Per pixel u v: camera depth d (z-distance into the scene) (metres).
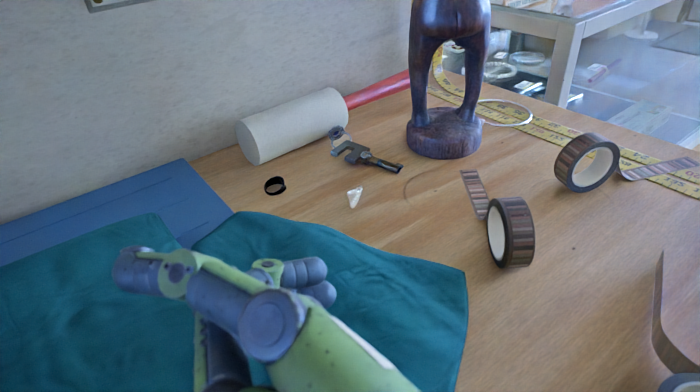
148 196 0.356
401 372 0.207
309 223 0.305
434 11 0.332
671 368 0.216
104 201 0.353
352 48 0.484
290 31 0.431
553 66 0.557
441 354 0.216
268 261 0.204
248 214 0.317
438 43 0.350
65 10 0.318
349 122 0.467
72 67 0.335
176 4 0.360
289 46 0.437
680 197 0.327
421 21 0.339
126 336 0.232
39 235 0.324
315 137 0.423
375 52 0.506
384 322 0.229
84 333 0.236
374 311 0.235
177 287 0.146
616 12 0.559
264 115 0.395
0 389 0.211
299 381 0.112
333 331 0.123
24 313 0.245
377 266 0.271
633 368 0.221
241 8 0.393
